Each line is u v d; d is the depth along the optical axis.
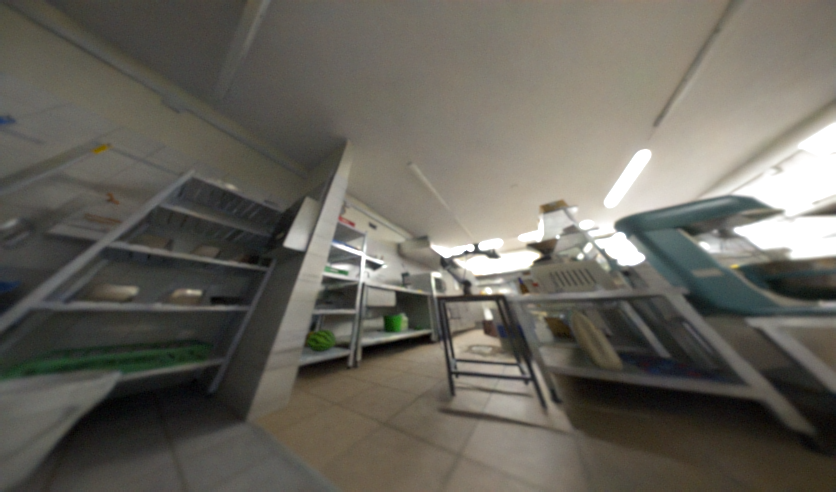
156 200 0.985
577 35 1.388
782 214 0.777
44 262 0.885
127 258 1.040
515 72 1.597
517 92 1.742
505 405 0.772
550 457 0.492
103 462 0.497
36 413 0.443
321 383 1.052
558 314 4.596
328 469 0.464
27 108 1.003
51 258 0.903
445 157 2.455
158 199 0.993
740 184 2.719
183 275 1.239
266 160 2.109
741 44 1.447
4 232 0.816
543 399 0.759
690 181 2.980
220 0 1.212
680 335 0.987
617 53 1.488
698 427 0.609
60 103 1.097
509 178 2.856
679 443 0.537
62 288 0.894
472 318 4.209
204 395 0.913
